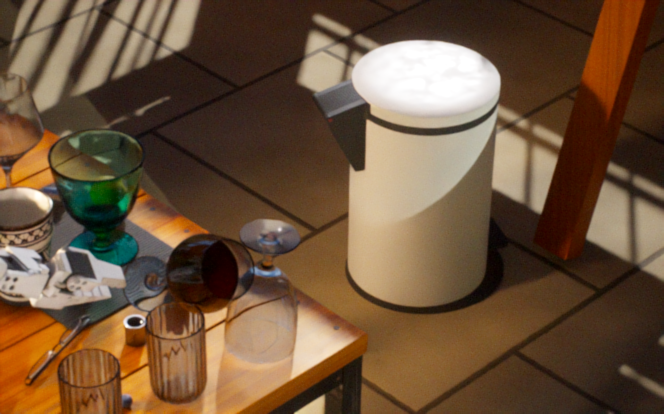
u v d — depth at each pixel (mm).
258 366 2055
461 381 3145
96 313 2124
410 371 3165
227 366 2054
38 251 2088
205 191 3612
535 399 3109
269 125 3819
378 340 3234
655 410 3092
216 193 3607
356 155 3155
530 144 3776
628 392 3129
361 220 3251
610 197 3620
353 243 3313
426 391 3122
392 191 3159
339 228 3515
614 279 3396
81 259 1942
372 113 3098
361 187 3212
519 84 3976
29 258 1923
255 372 2046
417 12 4238
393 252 3234
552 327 3274
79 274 1929
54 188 2294
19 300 2125
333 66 4026
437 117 3056
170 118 3835
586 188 3325
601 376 3163
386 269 3263
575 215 3351
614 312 3313
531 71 4023
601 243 3490
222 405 1999
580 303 3333
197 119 3833
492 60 4060
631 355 3212
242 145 3753
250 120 3834
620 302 3338
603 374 3168
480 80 3142
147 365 2057
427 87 3116
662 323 3289
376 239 3240
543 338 3247
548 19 4221
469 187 3171
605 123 3277
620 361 3198
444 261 3241
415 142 3086
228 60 4039
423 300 3285
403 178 3134
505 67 4035
